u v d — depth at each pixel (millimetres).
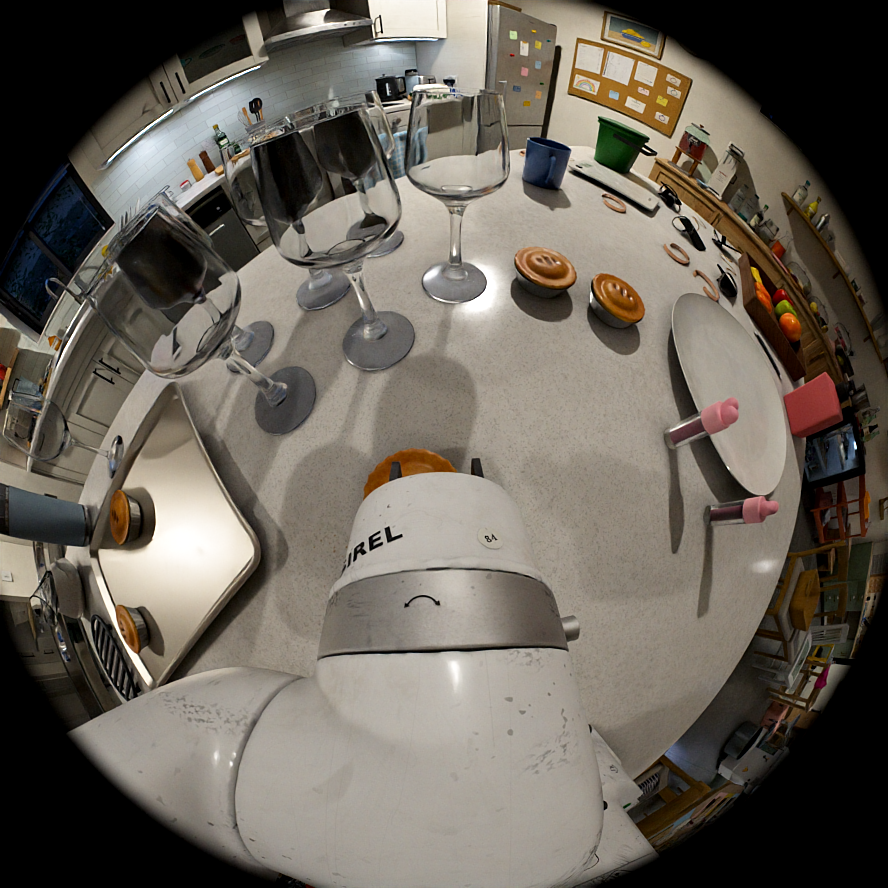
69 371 461
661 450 220
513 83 659
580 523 208
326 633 59
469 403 236
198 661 171
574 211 323
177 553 204
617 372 242
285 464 227
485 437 228
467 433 230
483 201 324
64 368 420
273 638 186
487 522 92
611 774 83
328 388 244
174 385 238
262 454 230
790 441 211
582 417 230
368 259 289
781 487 195
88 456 763
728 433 214
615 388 237
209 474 225
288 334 264
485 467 222
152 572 196
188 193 586
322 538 211
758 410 220
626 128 260
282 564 205
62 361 383
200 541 208
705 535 194
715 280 297
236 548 207
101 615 165
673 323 233
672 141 584
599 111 761
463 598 55
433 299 267
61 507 143
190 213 588
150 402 256
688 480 211
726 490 204
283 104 567
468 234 298
